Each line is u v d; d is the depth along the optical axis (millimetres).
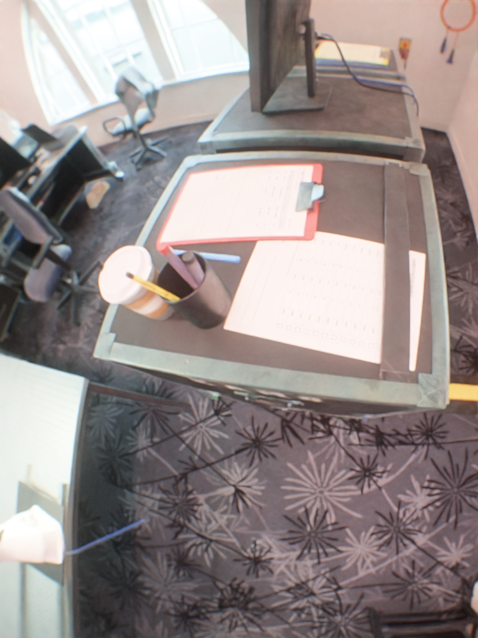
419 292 405
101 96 1926
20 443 563
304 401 537
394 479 1323
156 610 998
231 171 500
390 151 562
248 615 1039
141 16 1199
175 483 1296
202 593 1072
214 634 974
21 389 627
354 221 452
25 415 597
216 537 1203
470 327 1601
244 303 399
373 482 1320
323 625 1027
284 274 415
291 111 586
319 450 1379
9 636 316
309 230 439
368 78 698
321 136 546
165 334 385
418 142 543
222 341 381
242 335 384
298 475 1334
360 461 1358
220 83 2027
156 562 1118
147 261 297
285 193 470
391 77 737
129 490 1260
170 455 1348
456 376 1486
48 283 1191
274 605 1071
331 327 387
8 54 1061
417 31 1397
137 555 1121
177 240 438
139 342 381
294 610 1062
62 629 360
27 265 1248
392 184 470
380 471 1339
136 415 1416
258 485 1313
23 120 1812
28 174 1166
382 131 560
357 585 1120
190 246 439
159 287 305
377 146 554
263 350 377
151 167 2205
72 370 1498
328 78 695
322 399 425
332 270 417
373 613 1008
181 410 1436
